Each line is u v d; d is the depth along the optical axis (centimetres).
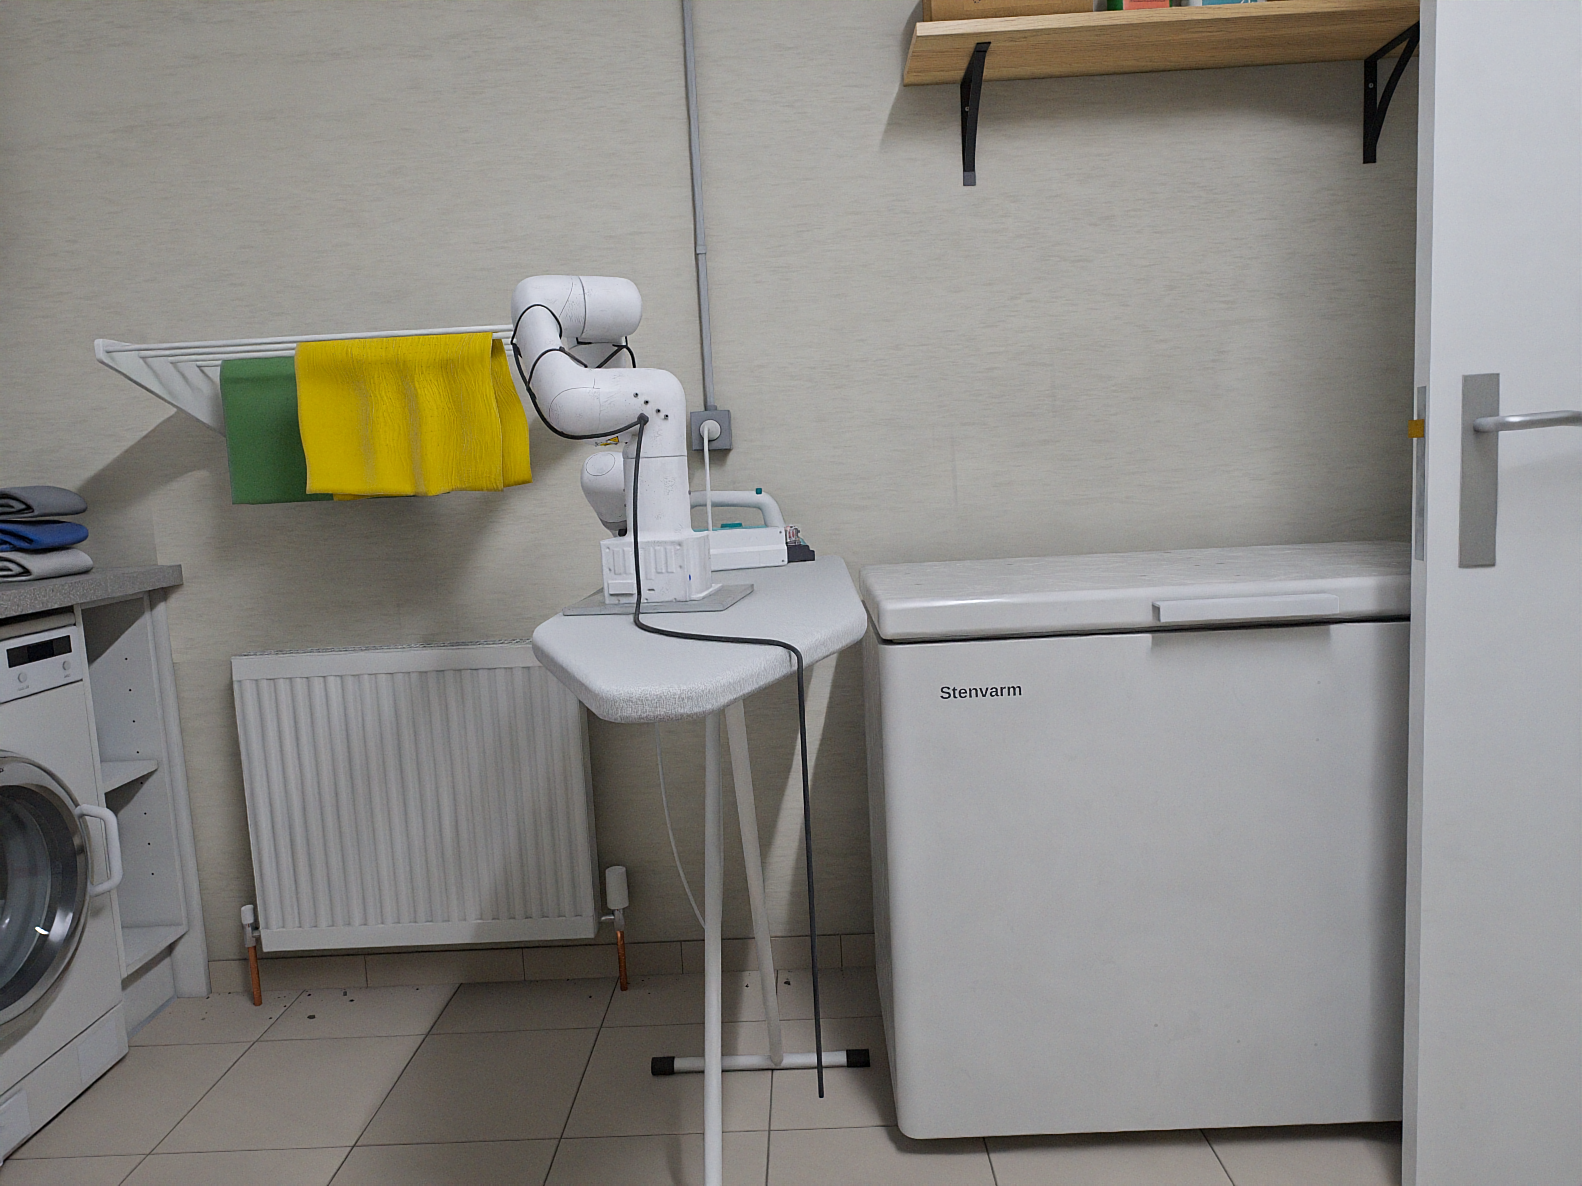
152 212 205.0
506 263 205.1
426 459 173.0
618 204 203.5
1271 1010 153.2
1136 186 201.7
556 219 204.0
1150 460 207.5
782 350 206.2
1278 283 203.4
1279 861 150.6
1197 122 200.2
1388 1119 154.8
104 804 195.1
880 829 167.9
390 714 205.6
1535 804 128.9
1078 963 152.8
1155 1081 154.7
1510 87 120.0
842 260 204.1
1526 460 124.4
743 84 200.7
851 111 201.0
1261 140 200.4
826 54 199.9
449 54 200.9
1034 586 154.6
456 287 205.8
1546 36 119.0
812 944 96.1
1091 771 149.5
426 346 173.1
